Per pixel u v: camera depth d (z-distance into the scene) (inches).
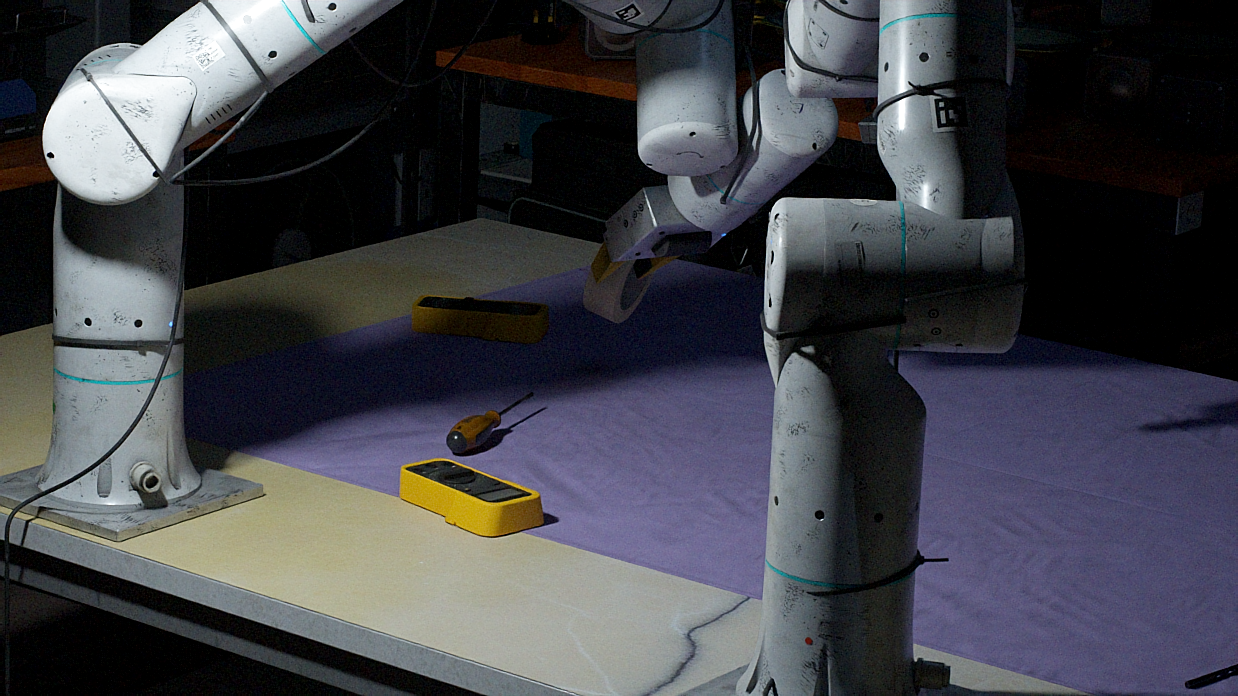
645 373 151.26
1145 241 160.54
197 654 195.27
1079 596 124.64
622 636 118.65
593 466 137.56
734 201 137.14
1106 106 170.67
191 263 191.64
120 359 127.41
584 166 185.70
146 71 122.78
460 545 127.41
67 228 126.96
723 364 153.24
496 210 263.15
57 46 187.45
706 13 134.77
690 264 171.10
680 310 162.19
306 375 148.67
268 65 122.80
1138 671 117.32
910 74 108.49
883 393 107.68
